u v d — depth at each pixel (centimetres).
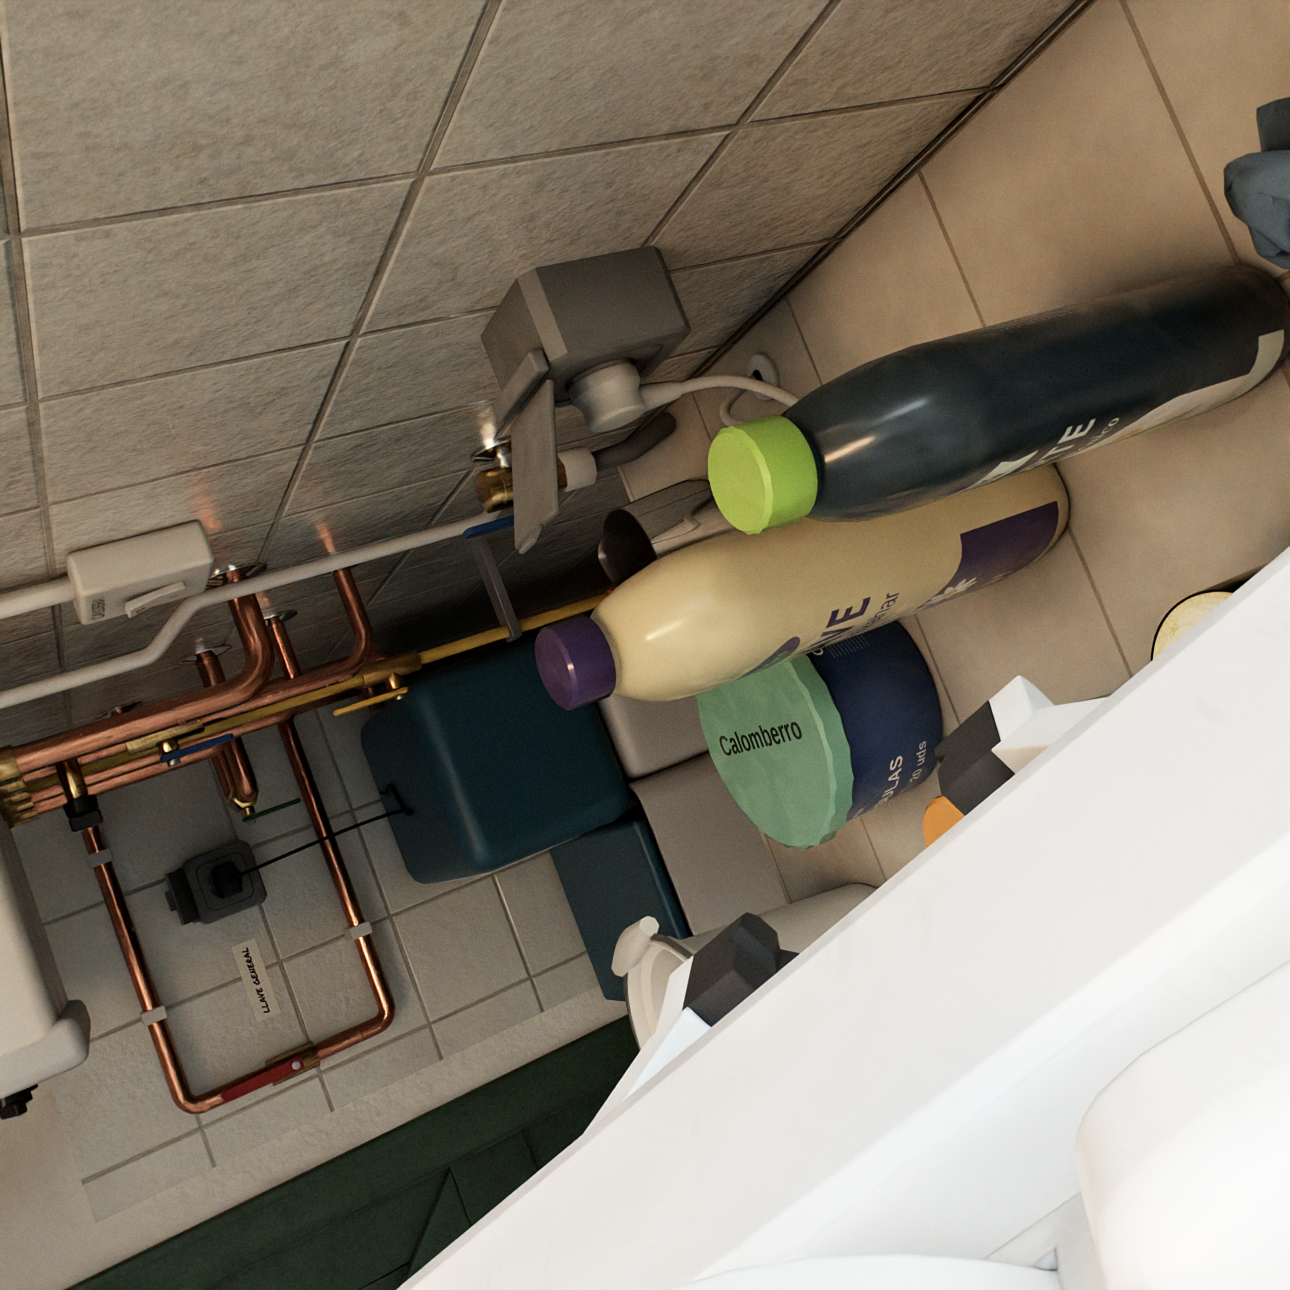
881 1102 9.4
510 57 45.2
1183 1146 5.1
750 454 45.9
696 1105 11.8
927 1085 9.1
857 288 77.0
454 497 104.6
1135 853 9.2
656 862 151.7
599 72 48.4
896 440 45.7
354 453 83.0
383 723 158.4
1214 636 10.6
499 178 53.7
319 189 49.1
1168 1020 8.0
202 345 58.7
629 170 57.6
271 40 39.4
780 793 83.3
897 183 72.1
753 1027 12.0
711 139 57.7
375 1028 164.8
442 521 111.4
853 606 61.6
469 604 162.0
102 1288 150.8
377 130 46.6
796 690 77.9
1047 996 8.7
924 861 11.8
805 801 80.9
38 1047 85.3
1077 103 59.8
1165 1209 5.0
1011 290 66.7
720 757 89.1
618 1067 179.9
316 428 75.6
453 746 145.6
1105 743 10.7
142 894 162.3
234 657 137.0
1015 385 46.6
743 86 53.9
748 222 69.3
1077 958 8.8
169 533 83.1
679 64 50.1
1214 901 8.1
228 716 106.3
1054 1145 7.9
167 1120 157.6
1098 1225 5.3
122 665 93.6
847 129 62.2
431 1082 171.1
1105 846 9.5
